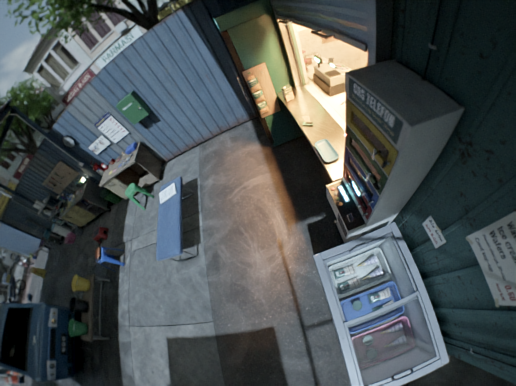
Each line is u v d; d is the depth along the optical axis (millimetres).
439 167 543
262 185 2570
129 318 2292
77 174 3232
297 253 1974
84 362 2116
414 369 564
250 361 1563
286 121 2434
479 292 389
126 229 3272
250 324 1768
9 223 3636
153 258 2669
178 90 2571
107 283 2810
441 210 593
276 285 1887
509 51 137
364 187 864
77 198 3200
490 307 327
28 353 1515
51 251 4741
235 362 1599
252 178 2691
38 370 1371
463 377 693
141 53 1947
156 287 2397
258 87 1893
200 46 2110
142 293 2431
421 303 725
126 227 3301
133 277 2641
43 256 5018
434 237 672
